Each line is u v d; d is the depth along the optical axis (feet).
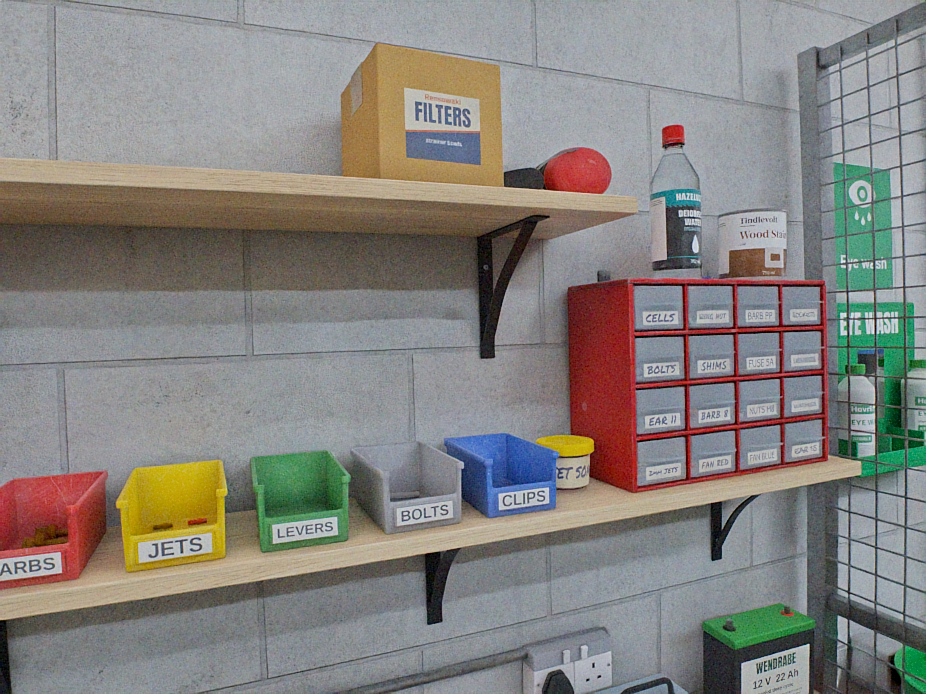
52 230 2.346
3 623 2.275
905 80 4.295
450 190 2.196
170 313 2.511
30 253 2.319
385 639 2.868
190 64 2.528
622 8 3.349
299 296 2.708
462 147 2.312
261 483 2.566
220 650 2.591
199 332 2.554
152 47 2.472
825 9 3.972
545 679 3.035
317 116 2.729
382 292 2.850
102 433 2.419
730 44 3.650
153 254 2.484
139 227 2.463
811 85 3.598
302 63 2.702
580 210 2.410
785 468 3.070
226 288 2.593
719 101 3.617
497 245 3.070
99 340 2.413
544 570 3.189
